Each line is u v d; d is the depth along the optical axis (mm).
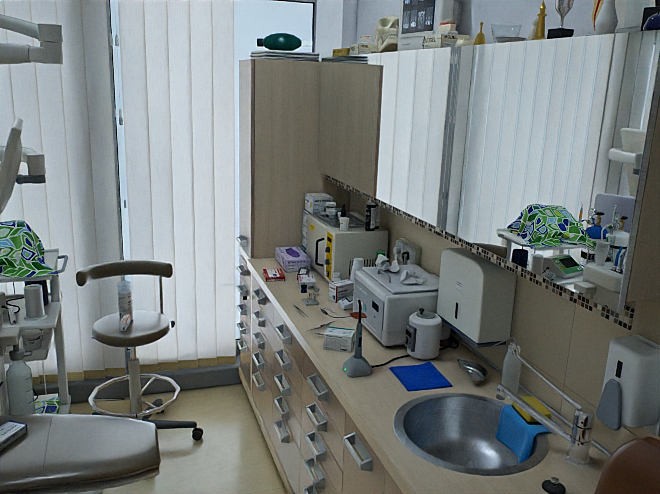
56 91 3109
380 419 1750
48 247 3280
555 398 1812
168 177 3389
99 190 3307
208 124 3389
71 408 3472
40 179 1994
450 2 2113
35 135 3129
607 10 1342
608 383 1453
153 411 2949
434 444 1881
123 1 3116
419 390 1923
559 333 1781
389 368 2058
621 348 1431
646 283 1314
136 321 3009
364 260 2846
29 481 1966
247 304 3420
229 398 3646
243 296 3349
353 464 1886
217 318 3706
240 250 3521
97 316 3458
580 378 1707
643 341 1473
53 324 2844
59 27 1644
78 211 3299
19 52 1647
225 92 3379
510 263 1731
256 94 3065
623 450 1244
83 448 2141
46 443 2137
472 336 1993
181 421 3197
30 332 2978
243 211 3397
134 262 3164
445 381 1968
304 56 3136
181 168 3409
